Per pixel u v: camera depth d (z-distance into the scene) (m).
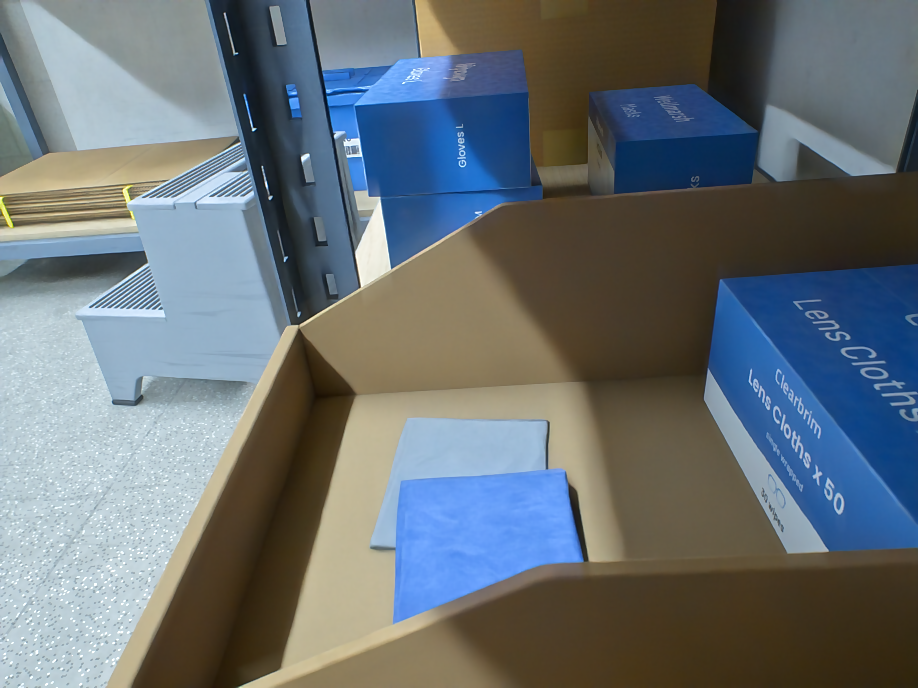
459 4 0.654
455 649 0.136
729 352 0.295
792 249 0.318
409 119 0.446
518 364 0.356
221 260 1.016
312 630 0.239
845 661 0.136
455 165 0.461
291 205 0.389
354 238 1.392
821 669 0.138
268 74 0.351
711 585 0.124
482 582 0.246
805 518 0.233
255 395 0.294
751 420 0.275
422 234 0.490
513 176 0.462
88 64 2.034
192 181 1.065
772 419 0.254
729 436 0.303
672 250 0.320
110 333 1.149
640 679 0.141
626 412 0.333
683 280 0.328
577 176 0.693
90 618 0.825
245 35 0.341
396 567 0.255
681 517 0.270
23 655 0.787
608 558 0.256
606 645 0.135
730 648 0.135
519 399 0.351
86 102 2.095
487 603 0.128
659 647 0.135
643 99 0.575
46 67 2.043
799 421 0.232
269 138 0.369
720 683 0.141
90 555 0.917
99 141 2.159
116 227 1.605
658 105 0.550
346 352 0.354
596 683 0.142
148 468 1.071
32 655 0.786
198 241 1.007
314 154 0.373
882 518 0.186
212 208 0.970
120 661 0.184
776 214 0.309
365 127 0.451
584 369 0.357
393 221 0.485
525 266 0.325
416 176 0.467
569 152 0.724
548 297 0.334
